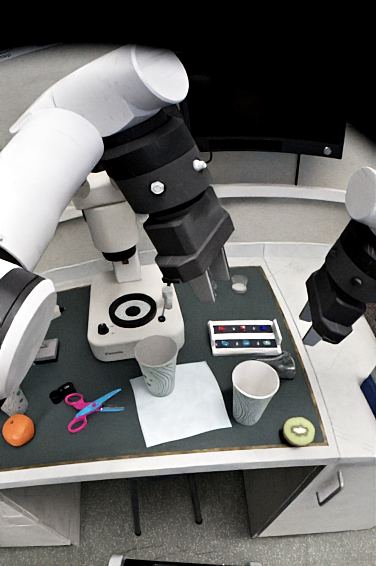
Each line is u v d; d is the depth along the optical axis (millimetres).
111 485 1556
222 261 320
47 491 1170
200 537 1382
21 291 145
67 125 140
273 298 647
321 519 968
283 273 661
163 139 171
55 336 774
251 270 687
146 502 1489
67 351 748
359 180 168
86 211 417
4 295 142
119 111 151
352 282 272
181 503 1445
